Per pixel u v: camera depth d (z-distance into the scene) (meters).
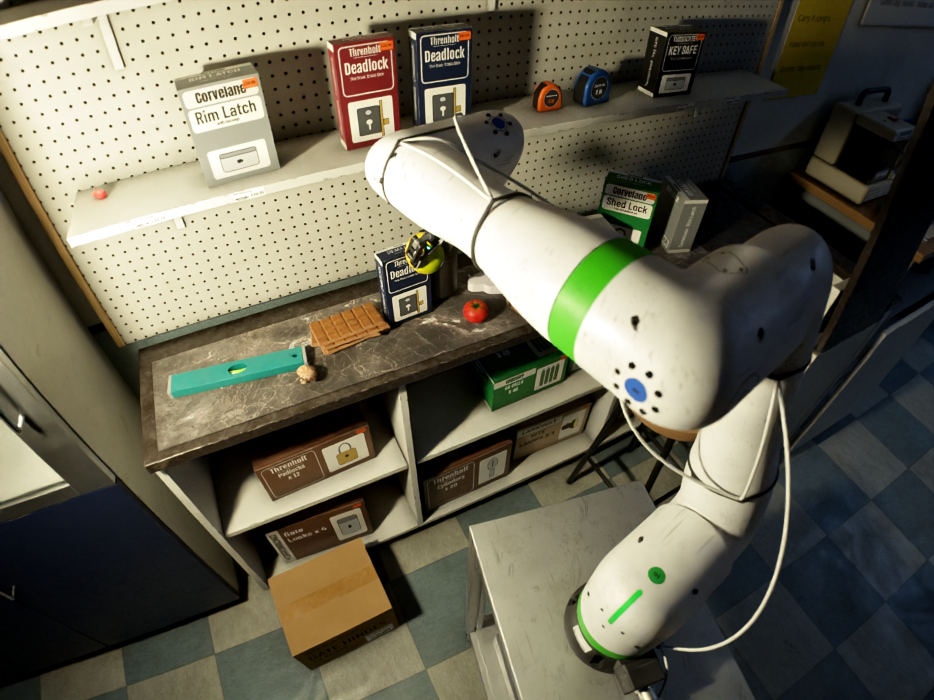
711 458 0.632
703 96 1.179
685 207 1.278
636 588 0.604
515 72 1.085
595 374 0.443
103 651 1.411
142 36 0.735
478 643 1.377
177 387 1.009
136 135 0.831
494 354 1.487
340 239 1.180
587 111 1.077
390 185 0.619
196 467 1.210
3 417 0.680
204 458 1.321
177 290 1.071
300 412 1.004
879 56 1.639
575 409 1.766
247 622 1.515
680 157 1.510
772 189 1.900
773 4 1.251
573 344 0.444
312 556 1.582
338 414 1.307
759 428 0.569
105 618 1.242
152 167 0.881
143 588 1.223
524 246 0.473
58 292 0.935
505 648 0.779
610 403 1.702
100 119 0.785
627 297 0.404
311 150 0.930
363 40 0.807
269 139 0.837
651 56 1.112
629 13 1.099
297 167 0.883
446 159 0.578
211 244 1.039
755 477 0.610
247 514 1.272
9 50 0.651
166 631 1.475
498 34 1.008
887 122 1.531
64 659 1.298
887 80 1.762
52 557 0.988
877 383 1.856
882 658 1.409
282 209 1.063
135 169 0.868
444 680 1.421
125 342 1.092
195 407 1.001
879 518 1.757
